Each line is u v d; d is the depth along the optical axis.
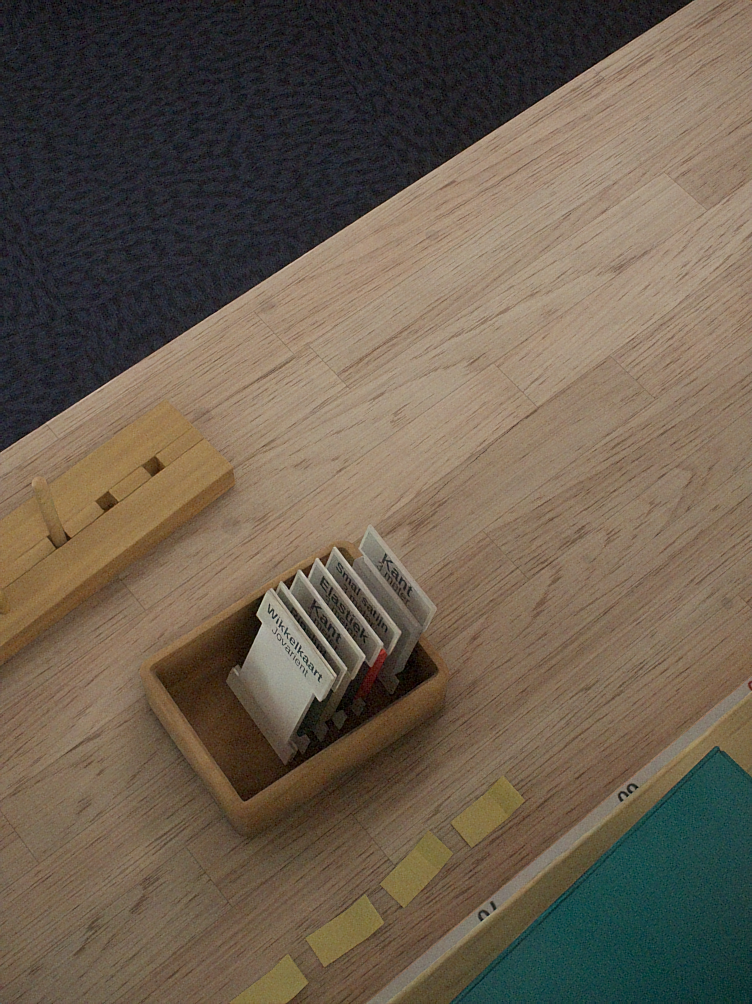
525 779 0.879
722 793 0.382
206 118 2.255
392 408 0.989
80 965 0.829
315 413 0.987
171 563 0.937
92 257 2.140
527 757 0.885
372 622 0.838
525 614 0.926
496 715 0.896
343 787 0.875
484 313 1.023
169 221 2.170
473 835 0.863
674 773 0.456
